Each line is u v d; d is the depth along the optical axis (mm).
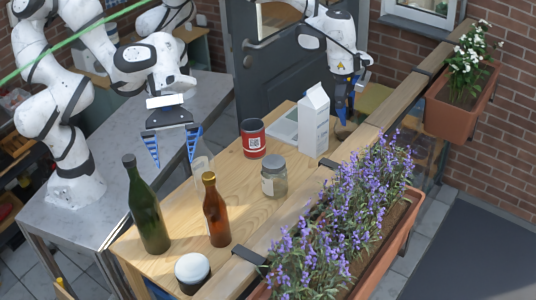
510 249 2330
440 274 2237
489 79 1574
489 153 2298
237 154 1432
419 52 2178
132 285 1291
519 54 1836
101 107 2491
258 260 915
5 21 1961
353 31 1173
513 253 2309
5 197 2384
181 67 1630
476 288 2165
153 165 1444
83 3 999
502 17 1769
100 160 1475
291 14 4487
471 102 1450
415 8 2100
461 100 1457
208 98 1719
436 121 1469
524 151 2147
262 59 1741
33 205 1331
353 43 1195
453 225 2467
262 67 1765
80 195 1291
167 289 1079
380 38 2260
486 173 2389
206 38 2833
